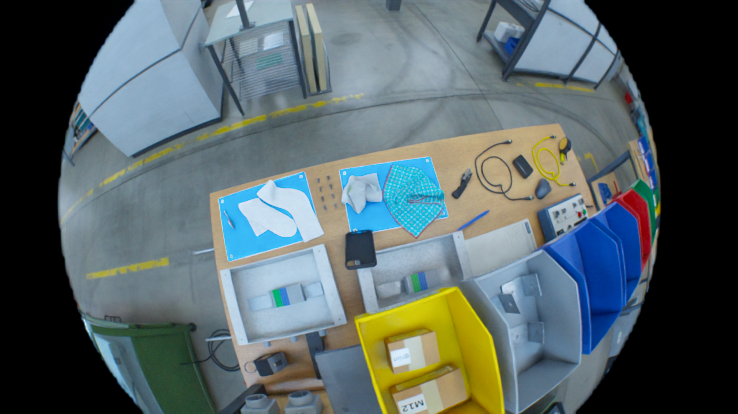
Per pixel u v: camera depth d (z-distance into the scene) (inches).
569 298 11.45
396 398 11.88
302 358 24.57
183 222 63.43
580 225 14.88
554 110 83.65
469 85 83.21
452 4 106.22
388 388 13.24
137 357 26.74
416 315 14.87
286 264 27.74
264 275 27.20
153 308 54.28
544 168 33.45
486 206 31.00
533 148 34.29
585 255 15.59
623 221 14.71
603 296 12.95
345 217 29.96
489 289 15.43
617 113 94.07
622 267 11.38
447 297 14.94
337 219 29.85
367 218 29.92
